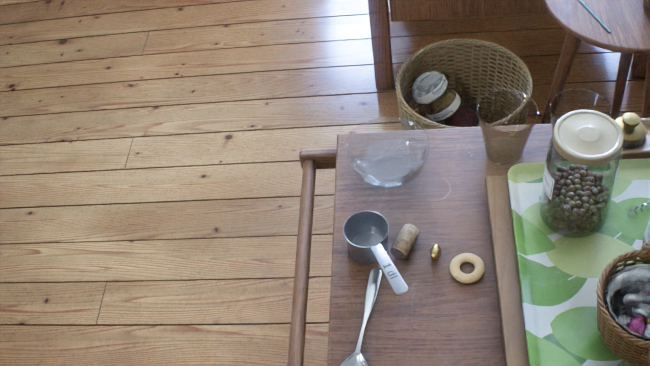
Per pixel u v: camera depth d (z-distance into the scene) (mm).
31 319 1624
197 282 1635
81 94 2102
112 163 1907
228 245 1690
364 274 985
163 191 1822
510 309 896
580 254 928
